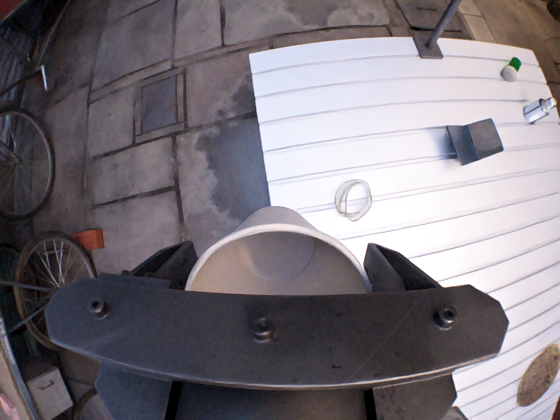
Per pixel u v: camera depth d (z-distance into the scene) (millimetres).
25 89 1518
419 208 495
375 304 55
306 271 194
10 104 961
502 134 482
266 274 198
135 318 51
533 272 465
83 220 1345
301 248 194
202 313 53
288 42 1282
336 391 57
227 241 103
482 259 474
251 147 1266
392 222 499
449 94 499
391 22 1242
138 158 1324
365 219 504
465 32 1190
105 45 1421
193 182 1285
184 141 1303
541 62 1118
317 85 529
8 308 1252
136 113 1345
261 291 185
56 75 1467
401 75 512
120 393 61
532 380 423
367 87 518
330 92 524
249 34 1306
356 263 107
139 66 1368
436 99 502
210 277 138
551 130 463
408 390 63
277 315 53
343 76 524
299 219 144
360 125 515
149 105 1337
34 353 1363
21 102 1511
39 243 923
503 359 448
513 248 466
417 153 501
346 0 1269
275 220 127
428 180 496
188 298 56
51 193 1389
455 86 499
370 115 514
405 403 60
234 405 50
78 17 1501
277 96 534
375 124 512
